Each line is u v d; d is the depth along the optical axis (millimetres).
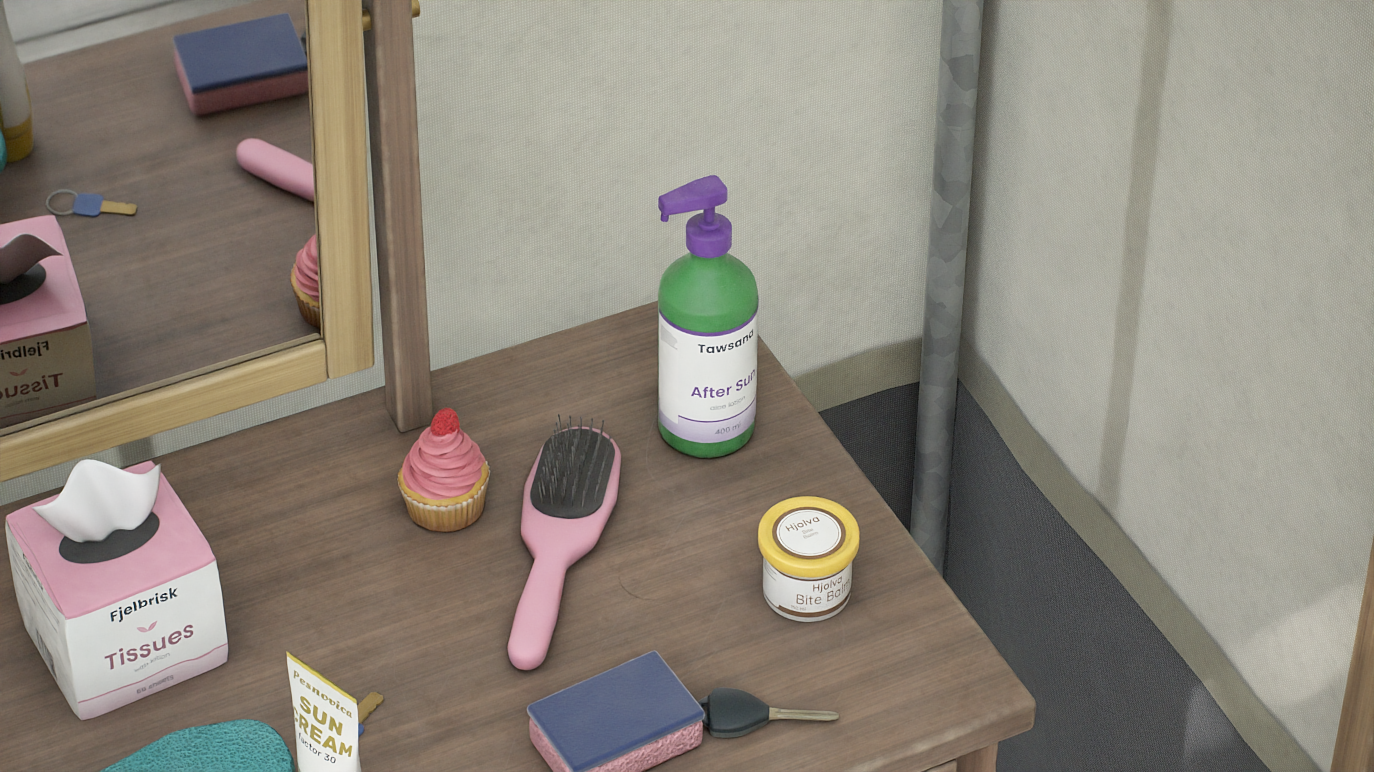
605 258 2447
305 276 2198
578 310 2463
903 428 2722
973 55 2440
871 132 2517
